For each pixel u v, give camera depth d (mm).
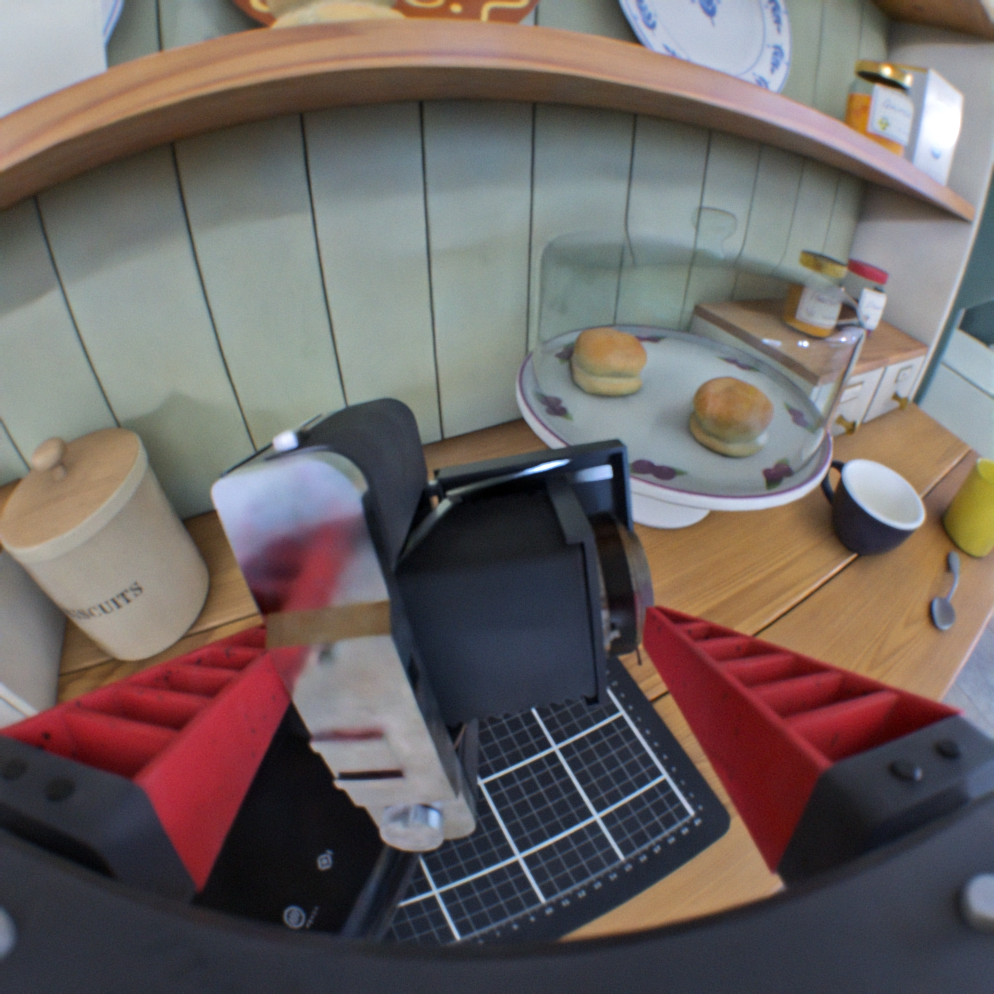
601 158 360
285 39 104
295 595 90
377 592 90
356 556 87
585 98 245
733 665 82
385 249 342
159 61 88
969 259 471
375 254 341
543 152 337
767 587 353
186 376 326
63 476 232
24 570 263
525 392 362
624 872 206
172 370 317
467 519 135
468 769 126
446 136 299
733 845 212
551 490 138
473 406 483
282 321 340
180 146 218
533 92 227
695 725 86
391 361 410
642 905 193
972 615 311
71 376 270
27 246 195
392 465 109
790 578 359
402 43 122
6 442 261
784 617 331
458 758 123
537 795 243
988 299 466
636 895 197
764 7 265
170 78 94
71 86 75
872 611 328
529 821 231
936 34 262
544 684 123
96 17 76
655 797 238
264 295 320
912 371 538
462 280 389
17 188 120
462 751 127
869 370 451
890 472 369
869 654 299
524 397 354
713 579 361
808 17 295
